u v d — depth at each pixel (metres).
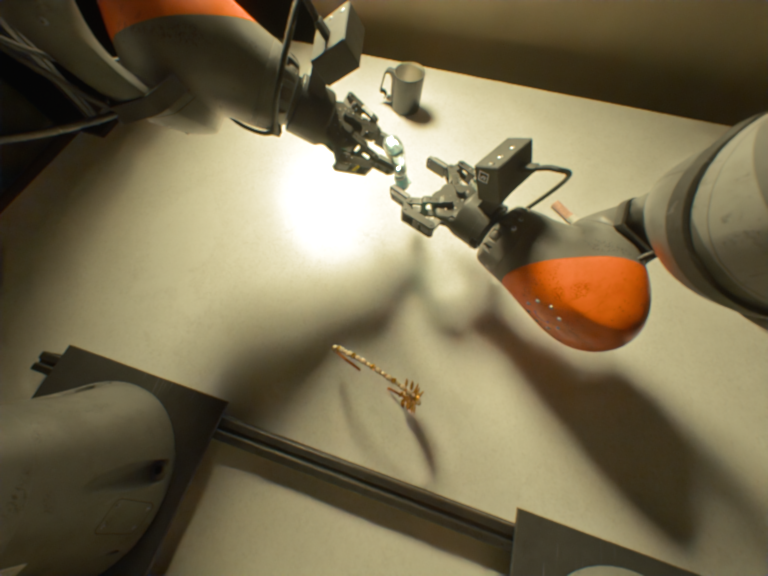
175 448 0.424
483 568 0.401
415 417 0.473
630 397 0.484
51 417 0.322
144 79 0.301
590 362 0.506
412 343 0.518
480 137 0.710
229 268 0.575
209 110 0.342
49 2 0.226
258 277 0.568
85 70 0.270
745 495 0.433
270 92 0.350
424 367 0.503
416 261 0.581
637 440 0.460
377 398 0.484
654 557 0.406
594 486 0.437
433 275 0.569
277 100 0.315
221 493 0.434
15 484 0.261
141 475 0.391
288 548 0.409
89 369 0.466
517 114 0.740
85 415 0.352
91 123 0.292
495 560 0.404
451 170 0.478
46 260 0.582
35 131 0.254
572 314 0.339
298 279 0.566
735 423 0.470
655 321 0.534
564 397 0.484
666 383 0.493
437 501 0.404
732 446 0.457
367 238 0.601
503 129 0.720
